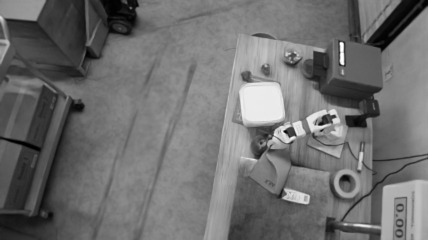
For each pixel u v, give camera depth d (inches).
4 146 59.57
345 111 47.47
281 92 48.59
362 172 44.00
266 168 41.56
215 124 76.67
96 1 71.67
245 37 52.21
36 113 63.40
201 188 71.16
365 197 42.67
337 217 41.74
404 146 55.72
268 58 50.76
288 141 37.80
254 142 43.04
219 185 43.50
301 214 39.54
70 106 78.35
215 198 42.85
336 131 42.84
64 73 81.84
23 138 60.28
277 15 88.57
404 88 58.87
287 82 49.22
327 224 39.96
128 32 84.23
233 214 39.62
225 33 86.16
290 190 38.39
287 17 88.36
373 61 43.42
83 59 78.40
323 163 44.55
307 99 48.18
